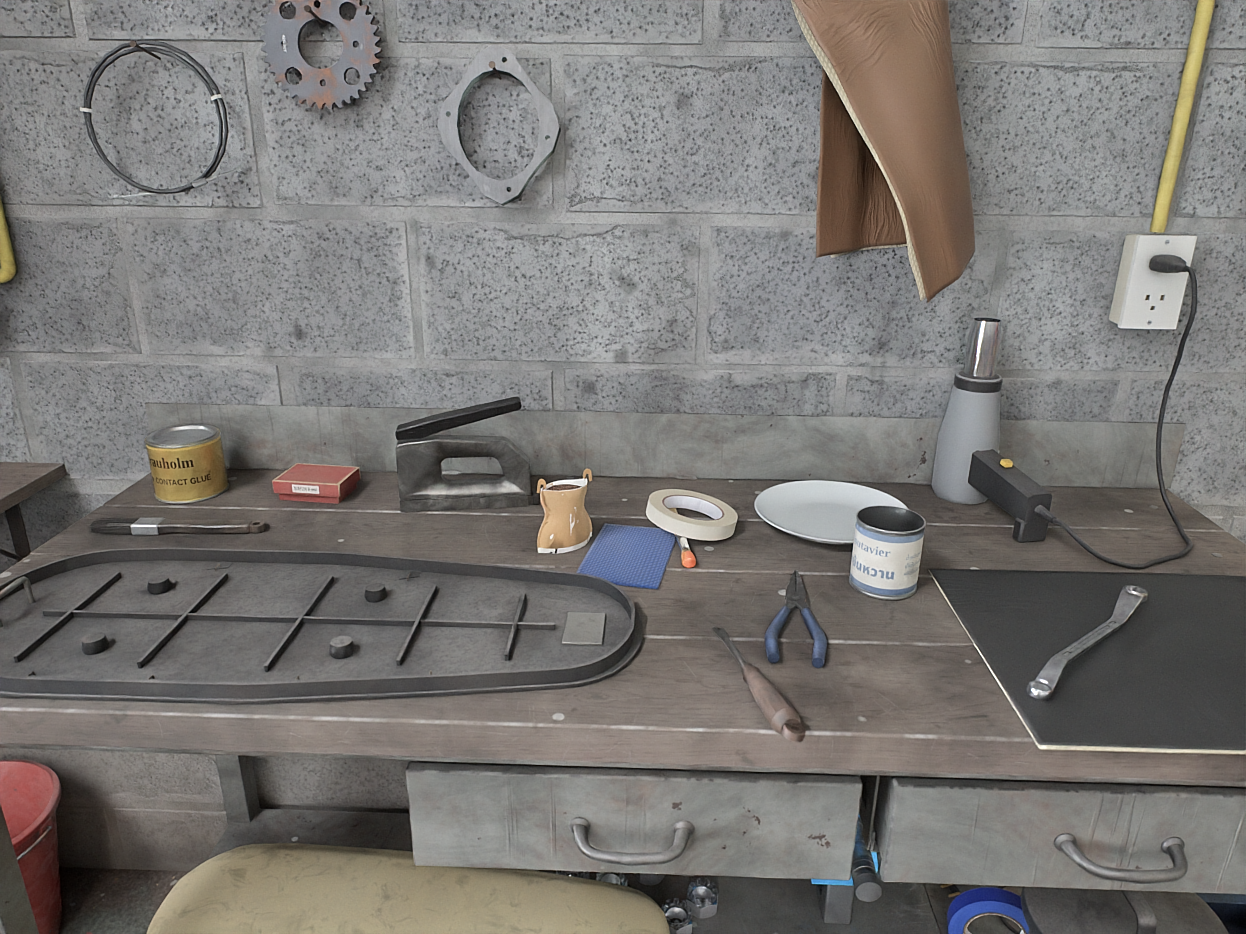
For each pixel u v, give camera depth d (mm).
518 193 1171
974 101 1141
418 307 1263
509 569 1008
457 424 1167
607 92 1152
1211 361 1249
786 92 1145
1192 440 1290
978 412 1200
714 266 1225
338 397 1312
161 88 1169
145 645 878
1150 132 1146
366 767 1548
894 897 1383
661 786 843
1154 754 765
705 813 853
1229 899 1494
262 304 1266
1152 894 1086
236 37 1144
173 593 976
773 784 838
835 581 1028
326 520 1173
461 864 886
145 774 1571
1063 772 775
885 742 770
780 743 774
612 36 1129
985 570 1050
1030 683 819
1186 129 1127
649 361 1276
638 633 908
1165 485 1305
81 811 1606
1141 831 842
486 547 1103
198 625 914
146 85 1169
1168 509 1197
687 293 1240
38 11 1142
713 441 1305
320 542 1111
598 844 871
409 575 1018
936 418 1282
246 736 791
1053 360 1255
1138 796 828
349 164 1195
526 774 845
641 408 1302
